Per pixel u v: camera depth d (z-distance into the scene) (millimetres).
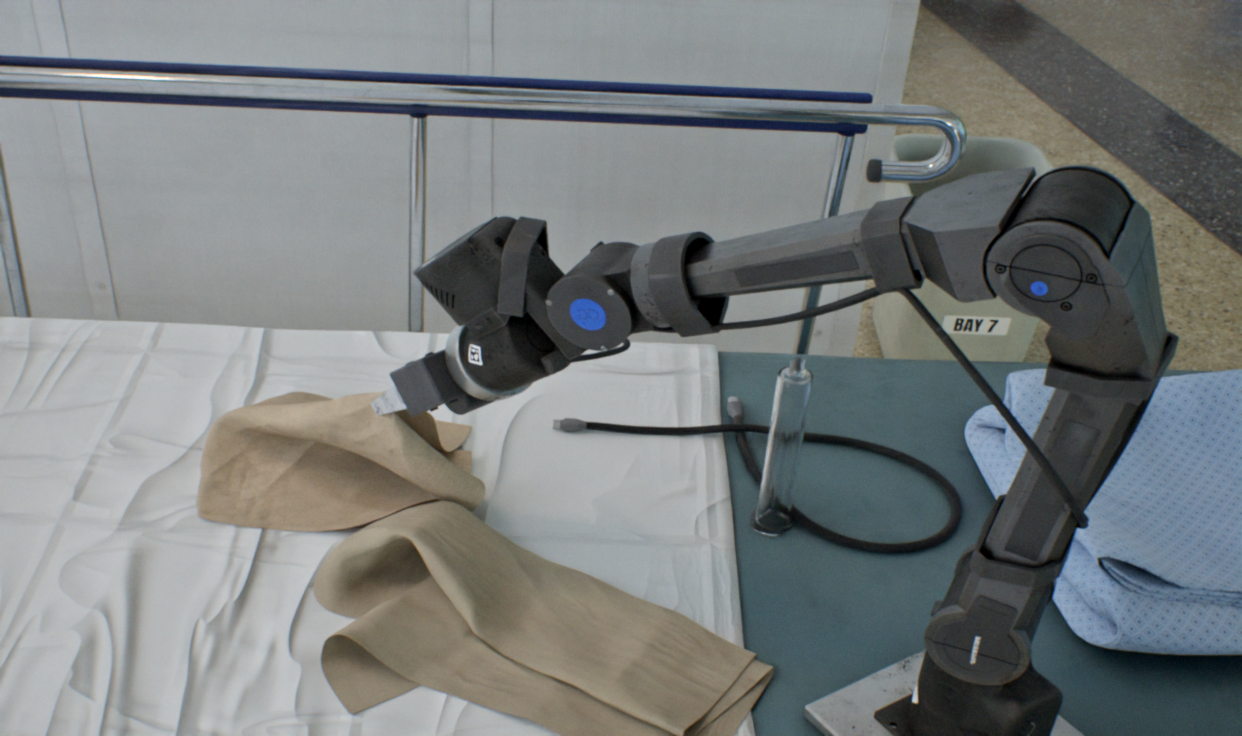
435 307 2376
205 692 1015
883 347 2736
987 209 764
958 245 757
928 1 4416
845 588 1140
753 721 1021
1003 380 1398
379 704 1013
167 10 2065
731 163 2219
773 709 1031
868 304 2903
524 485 1224
